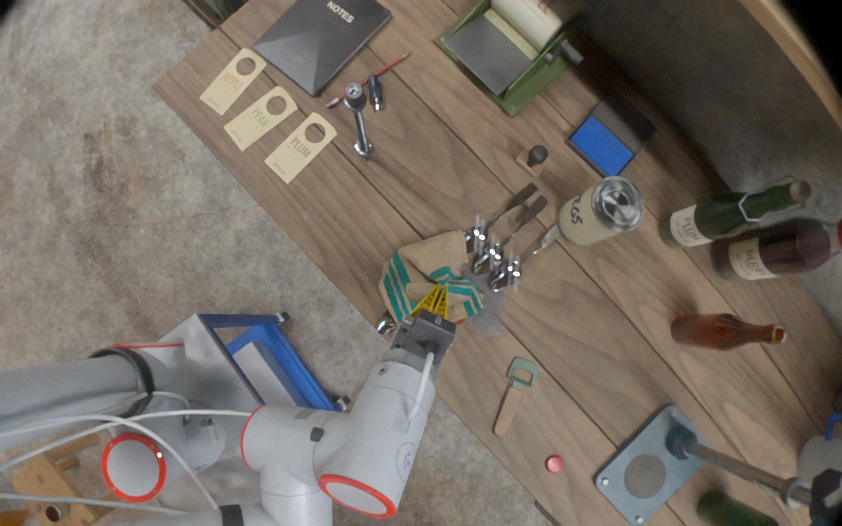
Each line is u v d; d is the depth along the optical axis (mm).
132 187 1571
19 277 1562
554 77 714
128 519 1539
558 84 720
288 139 716
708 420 706
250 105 719
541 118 718
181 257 1564
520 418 706
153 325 1558
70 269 1563
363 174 718
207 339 862
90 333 1557
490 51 671
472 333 709
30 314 1559
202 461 799
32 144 1576
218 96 718
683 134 718
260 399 886
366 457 381
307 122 717
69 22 1590
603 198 605
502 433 696
